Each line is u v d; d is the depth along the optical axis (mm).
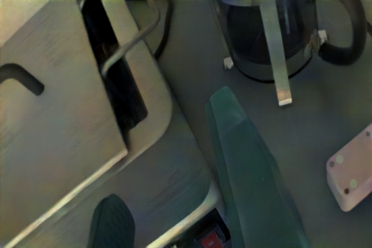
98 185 185
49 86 225
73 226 194
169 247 253
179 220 240
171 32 435
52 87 223
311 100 336
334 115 321
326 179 300
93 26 253
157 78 201
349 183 264
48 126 210
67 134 202
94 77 213
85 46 228
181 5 450
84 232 202
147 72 206
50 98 220
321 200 294
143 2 477
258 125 345
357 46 262
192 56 408
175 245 255
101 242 132
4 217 193
